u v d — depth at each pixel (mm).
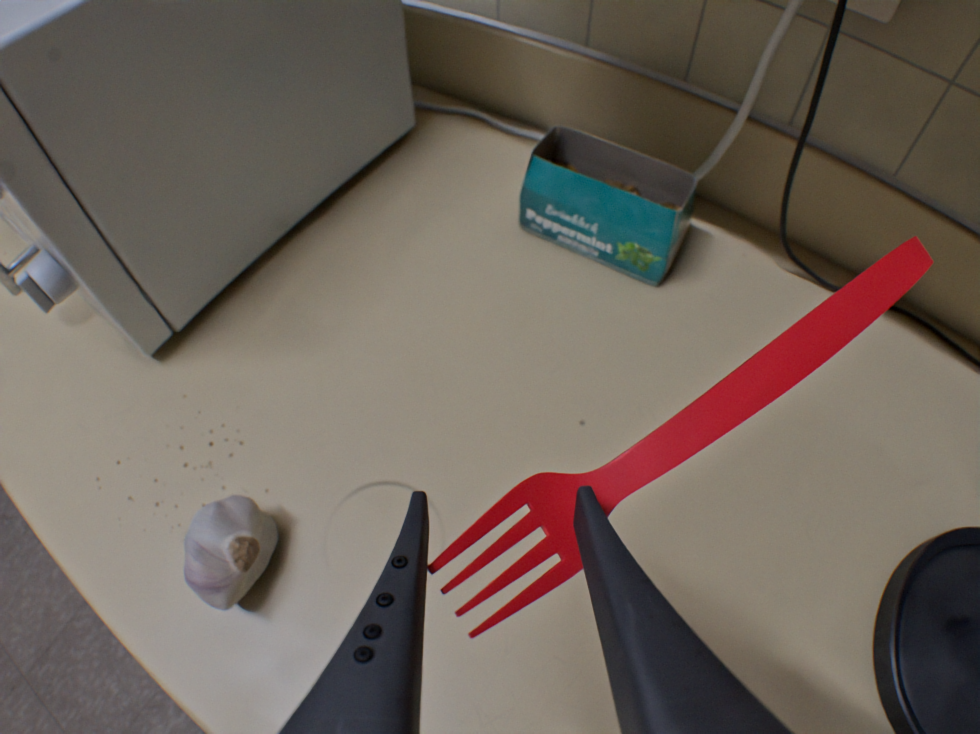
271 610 327
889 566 331
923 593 304
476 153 556
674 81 454
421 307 451
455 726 293
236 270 450
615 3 429
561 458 381
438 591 335
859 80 354
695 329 437
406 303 453
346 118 469
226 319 448
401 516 361
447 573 341
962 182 352
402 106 526
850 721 280
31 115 243
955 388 404
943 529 341
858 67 347
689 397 405
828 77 368
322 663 311
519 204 471
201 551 296
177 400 407
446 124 584
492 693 303
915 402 398
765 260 478
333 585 337
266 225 454
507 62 531
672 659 88
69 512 357
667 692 82
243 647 314
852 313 160
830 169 414
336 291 461
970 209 361
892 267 165
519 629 322
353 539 353
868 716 280
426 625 324
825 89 377
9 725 974
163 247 373
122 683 1046
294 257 483
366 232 497
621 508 362
